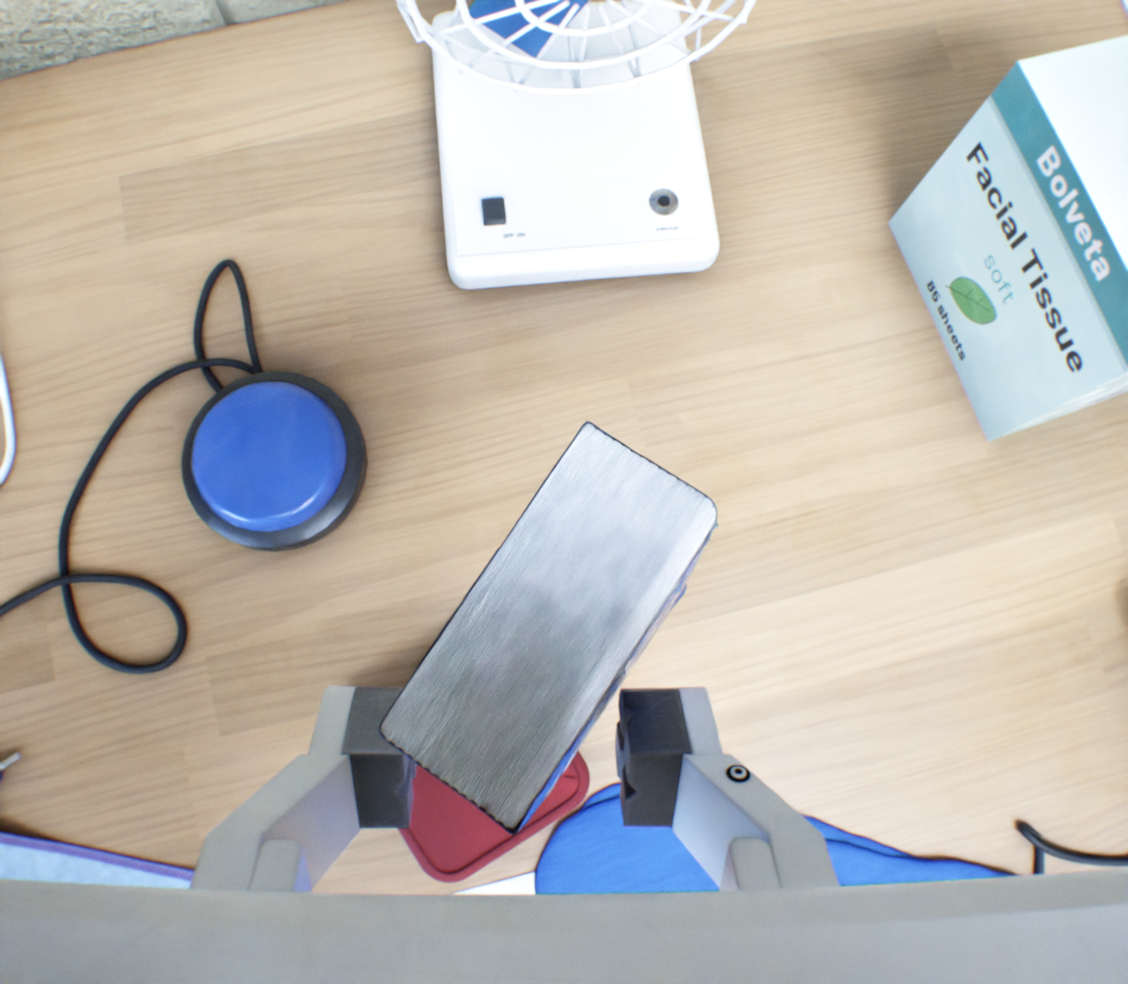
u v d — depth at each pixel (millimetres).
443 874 326
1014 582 396
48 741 361
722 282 421
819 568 393
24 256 408
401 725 126
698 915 106
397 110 434
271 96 432
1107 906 107
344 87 435
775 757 374
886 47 456
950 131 446
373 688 152
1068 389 344
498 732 125
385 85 436
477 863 327
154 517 384
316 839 135
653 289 419
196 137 426
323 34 442
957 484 405
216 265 411
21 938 98
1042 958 101
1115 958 101
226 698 369
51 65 453
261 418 367
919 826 370
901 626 389
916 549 397
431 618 380
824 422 408
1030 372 364
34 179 417
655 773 143
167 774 361
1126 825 374
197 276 410
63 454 388
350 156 427
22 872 344
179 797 359
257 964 98
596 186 400
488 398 403
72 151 421
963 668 386
